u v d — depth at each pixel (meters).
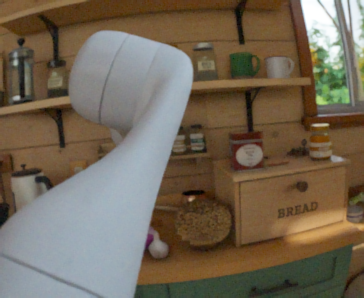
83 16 0.937
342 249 0.672
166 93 0.215
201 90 0.904
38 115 1.032
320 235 0.689
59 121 1.034
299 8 1.027
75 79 0.228
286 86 0.936
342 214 0.732
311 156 0.777
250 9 1.028
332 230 0.698
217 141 1.085
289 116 1.092
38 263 0.110
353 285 1.105
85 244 0.126
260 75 1.067
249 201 0.698
